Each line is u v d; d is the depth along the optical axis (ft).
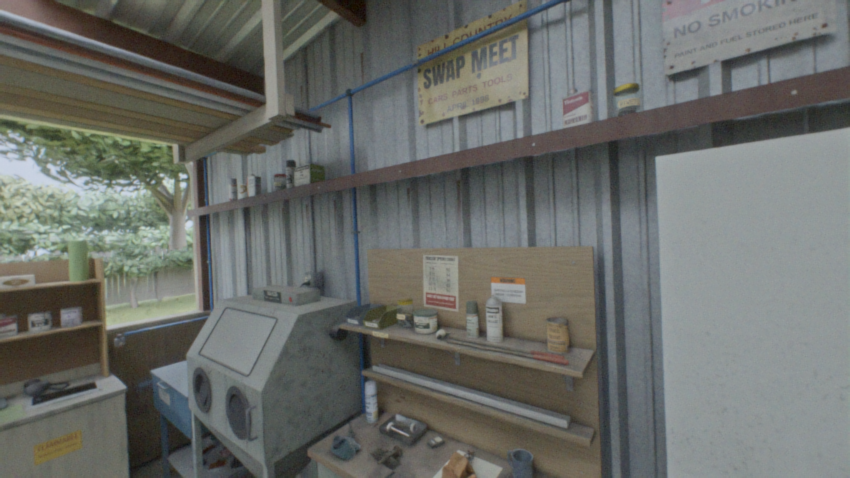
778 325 2.215
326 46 7.070
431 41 5.306
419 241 5.715
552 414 4.163
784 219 2.182
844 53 2.864
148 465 9.185
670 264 2.570
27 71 3.788
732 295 2.353
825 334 2.087
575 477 4.082
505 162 4.743
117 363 8.788
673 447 2.595
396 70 5.548
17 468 6.184
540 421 4.118
